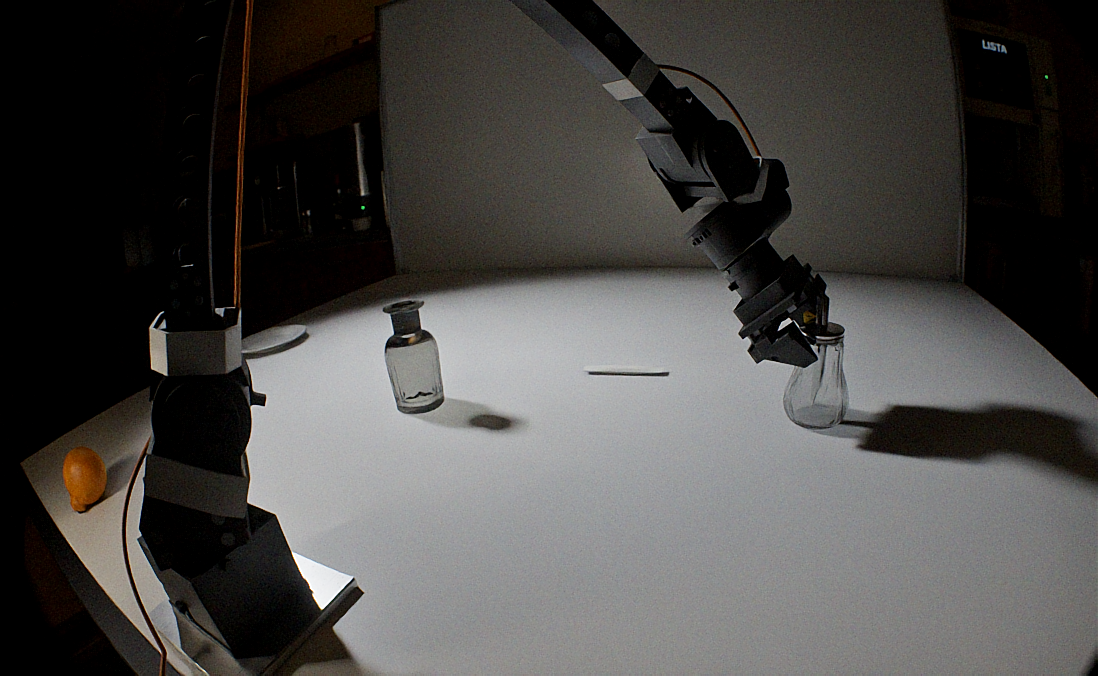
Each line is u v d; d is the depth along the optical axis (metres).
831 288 1.060
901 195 1.082
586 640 0.301
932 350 0.687
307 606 0.314
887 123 1.032
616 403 0.622
